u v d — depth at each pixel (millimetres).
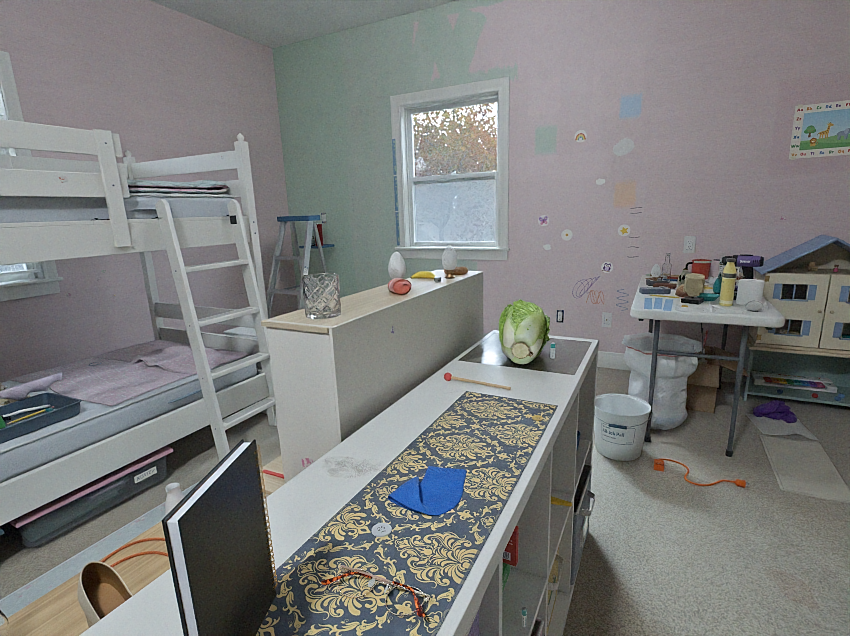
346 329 1003
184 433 2223
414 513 715
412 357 1288
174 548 395
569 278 3540
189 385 2285
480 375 1302
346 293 4560
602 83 3150
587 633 1349
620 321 3439
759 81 2771
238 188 2470
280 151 4509
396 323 1194
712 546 1673
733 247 3015
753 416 2665
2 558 1734
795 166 2782
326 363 985
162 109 3437
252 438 2608
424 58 3677
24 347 2795
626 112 3123
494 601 697
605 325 3490
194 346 2100
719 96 2875
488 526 680
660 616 1397
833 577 1519
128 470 2009
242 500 489
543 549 1045
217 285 3983
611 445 2248
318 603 555
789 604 1423
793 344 2707
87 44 2970
